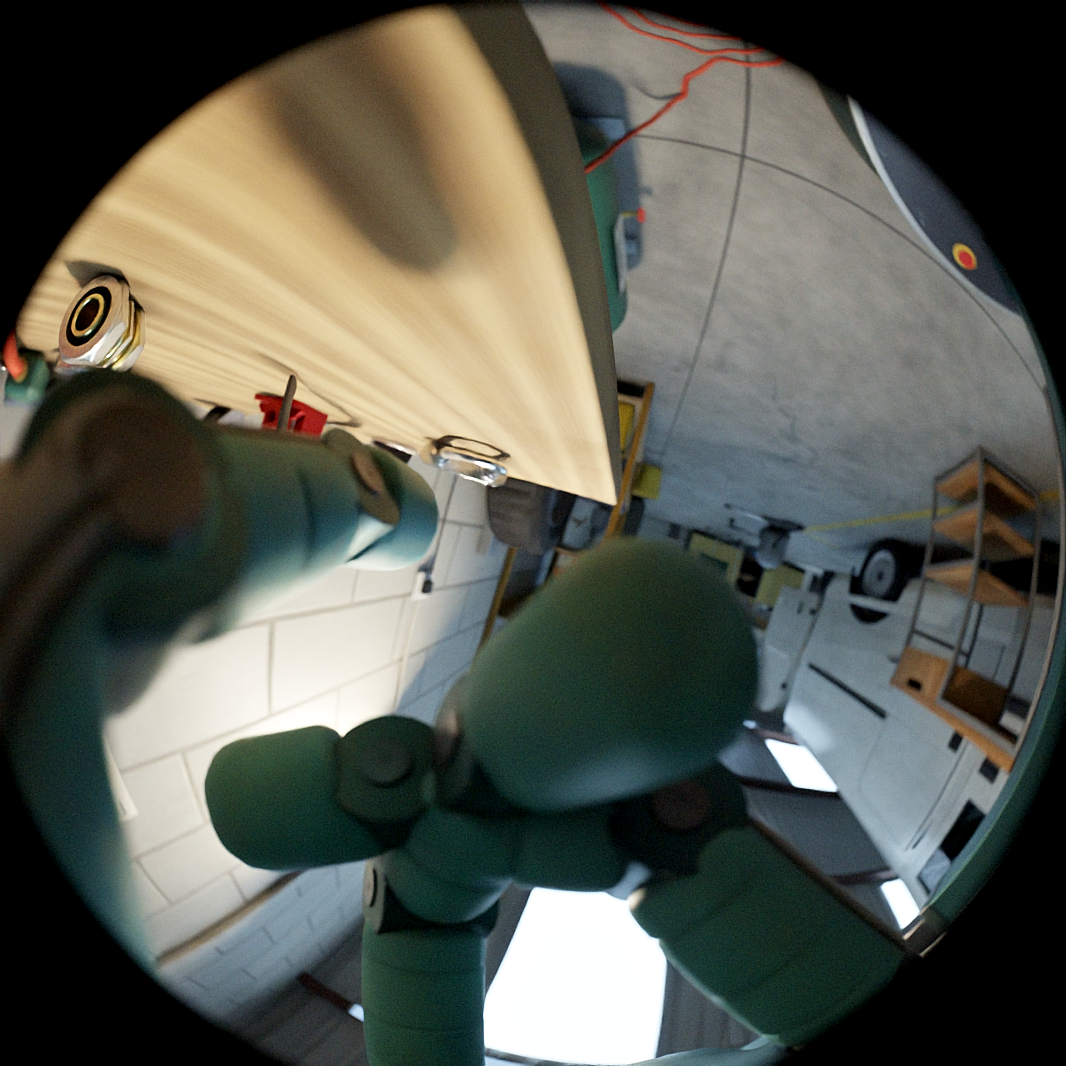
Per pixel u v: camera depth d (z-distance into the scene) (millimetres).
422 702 1274
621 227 448
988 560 582
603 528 4375
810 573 4915
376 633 868
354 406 167
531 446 164
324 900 775
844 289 433
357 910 1059
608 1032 530
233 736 451
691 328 963
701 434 1873
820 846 2152
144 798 222
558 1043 462
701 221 490
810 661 2538
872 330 485
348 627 750
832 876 1476
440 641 1281
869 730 1406
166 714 306
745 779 3519
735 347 953
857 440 1038
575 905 1681
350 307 58
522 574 2100
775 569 5483
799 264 458
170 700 317
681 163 335
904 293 287
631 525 4807
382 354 85
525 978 992
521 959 1147
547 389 87
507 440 166
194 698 365
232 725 449
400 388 118
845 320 529
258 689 510
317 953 680
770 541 3272
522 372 80
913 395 563
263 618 504
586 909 1648
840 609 2306
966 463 531
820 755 1901
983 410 305
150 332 57
